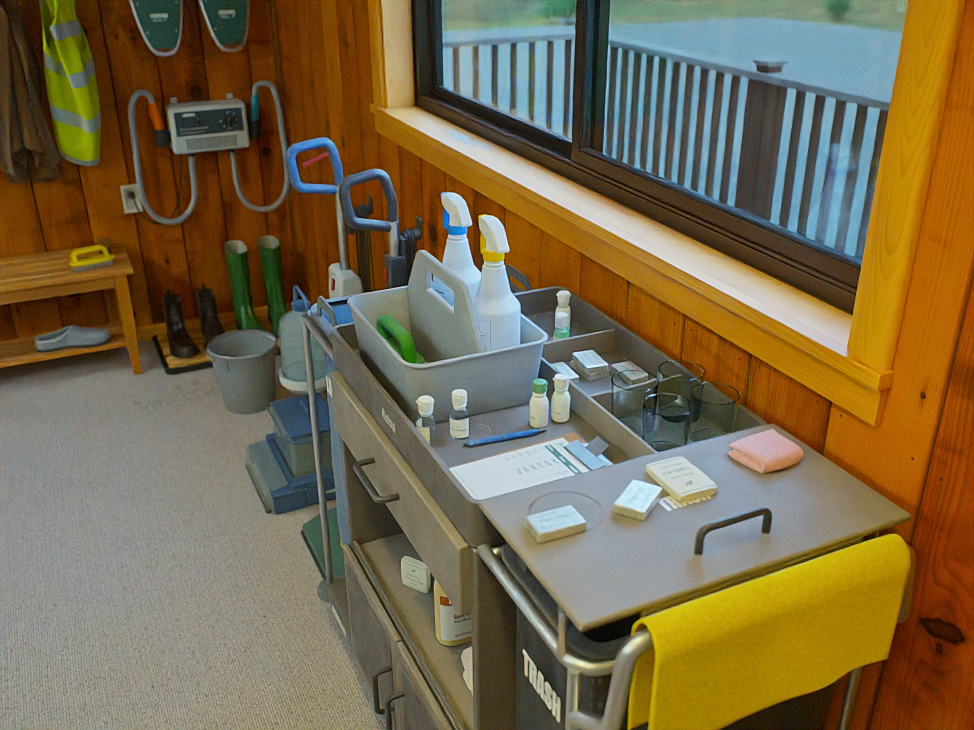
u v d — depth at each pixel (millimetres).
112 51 3665
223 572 2726
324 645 2458
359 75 3032
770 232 1581
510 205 2191
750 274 1590
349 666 2391
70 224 3848
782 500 1236
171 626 2525
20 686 2335
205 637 2487
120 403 3641
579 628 1029
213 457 3286
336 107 3327
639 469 1305
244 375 3466
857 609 1137
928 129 1125
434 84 2848
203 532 2898
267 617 2555
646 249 1705
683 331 1690
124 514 2985
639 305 1798
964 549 1215
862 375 1283
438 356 1690
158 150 3878
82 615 2565
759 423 1445
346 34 3071
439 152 2517
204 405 3624
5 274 3615
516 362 1556
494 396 1572
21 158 3576
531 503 1232
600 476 1289
